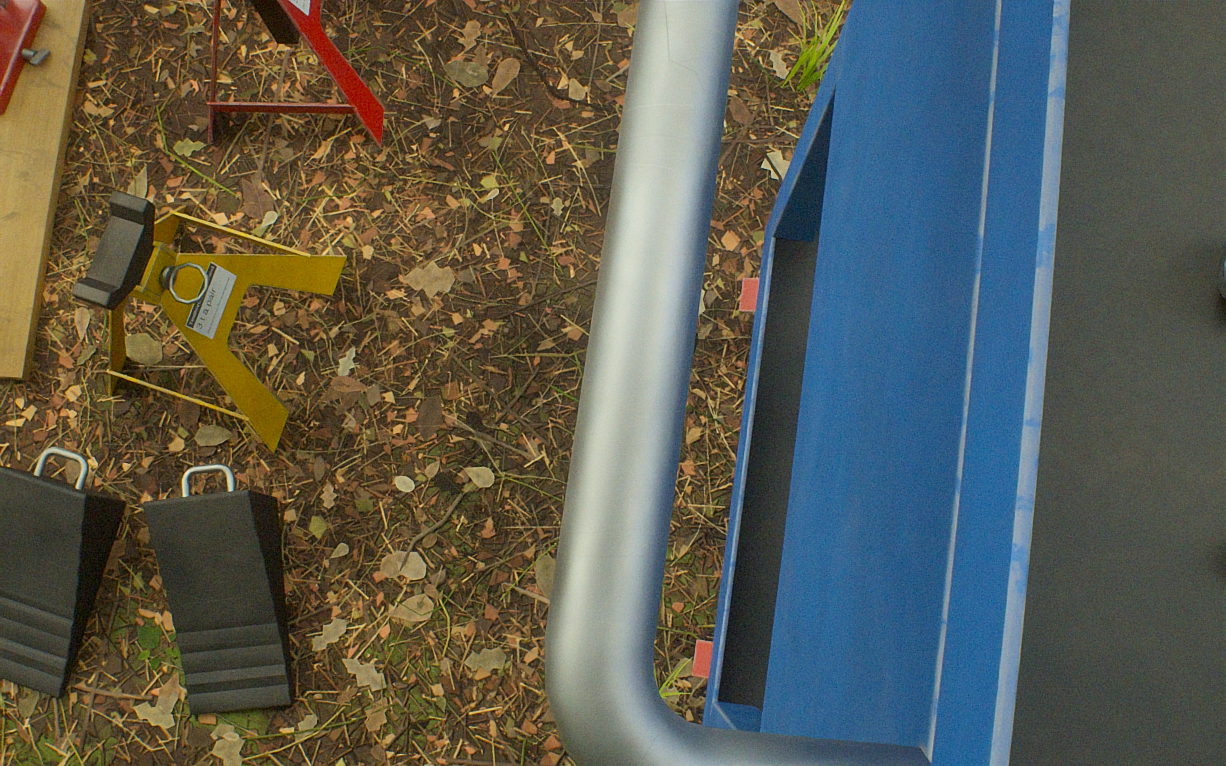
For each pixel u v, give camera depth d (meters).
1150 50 0.316
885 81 0.512
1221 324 0.304
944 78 0.391
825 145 0.786
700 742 0.278
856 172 0.563
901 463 0.380
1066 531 0.295
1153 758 0.285
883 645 0.367
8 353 1.186
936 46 0.411
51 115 1.229
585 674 0.269
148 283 0.957
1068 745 0.286
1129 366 0.302
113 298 0.919
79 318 1.208
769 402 1.018
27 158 1.221
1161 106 0.314
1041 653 0.290
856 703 0.394
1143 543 0.294
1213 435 0.299
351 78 1.182
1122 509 0.296
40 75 1.236
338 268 1.208
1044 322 0.263
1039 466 0.298
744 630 0.986
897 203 0.448
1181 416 0.300
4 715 1.141
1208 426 0.299
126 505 1.175
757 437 1.013
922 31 0.441
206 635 1.123
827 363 0.575
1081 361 0.302
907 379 0.388
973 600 0.279
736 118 1.239
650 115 0.292
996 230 0.304
